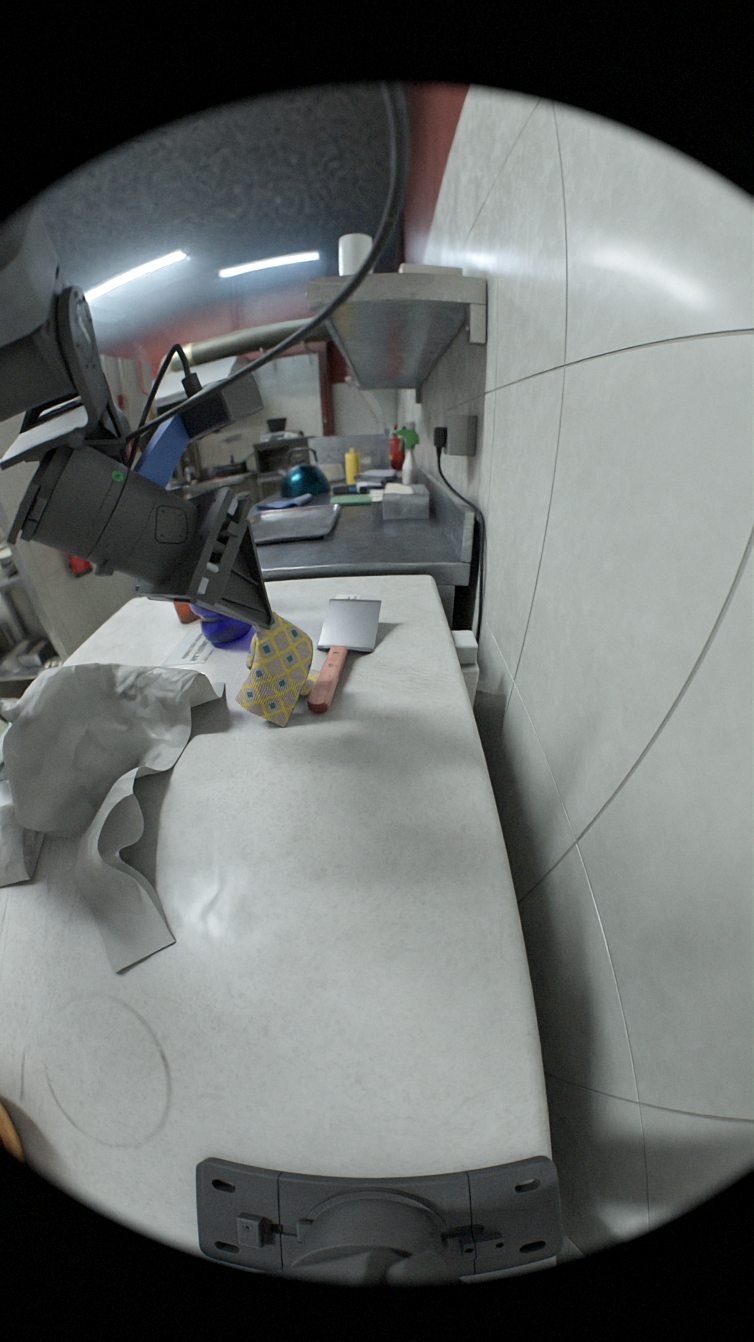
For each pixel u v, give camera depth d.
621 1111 0.109
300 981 0.160
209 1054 0.116
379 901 0.204
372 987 0.159
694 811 0.151
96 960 0.145
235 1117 0.087
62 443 0.098
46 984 0.118
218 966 0.162
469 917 0.193
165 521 0.166
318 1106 0.100
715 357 0.085
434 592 0.562
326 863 0.225
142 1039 0.113
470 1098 0.103
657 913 0.164
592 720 0.277
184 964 0.159
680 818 0.162
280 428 3.470
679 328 0.096
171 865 0.214
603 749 0.258
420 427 1.489
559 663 0.341
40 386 0.067
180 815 0.249
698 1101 0.061
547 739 0.373
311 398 3.625
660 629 0.186
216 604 0.226
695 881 0.139
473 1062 0.121
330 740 0.316
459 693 0.364
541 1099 0.097
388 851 0.232
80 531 0.129
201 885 0.205
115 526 0.142
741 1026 0.068
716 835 0.131
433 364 0.884
